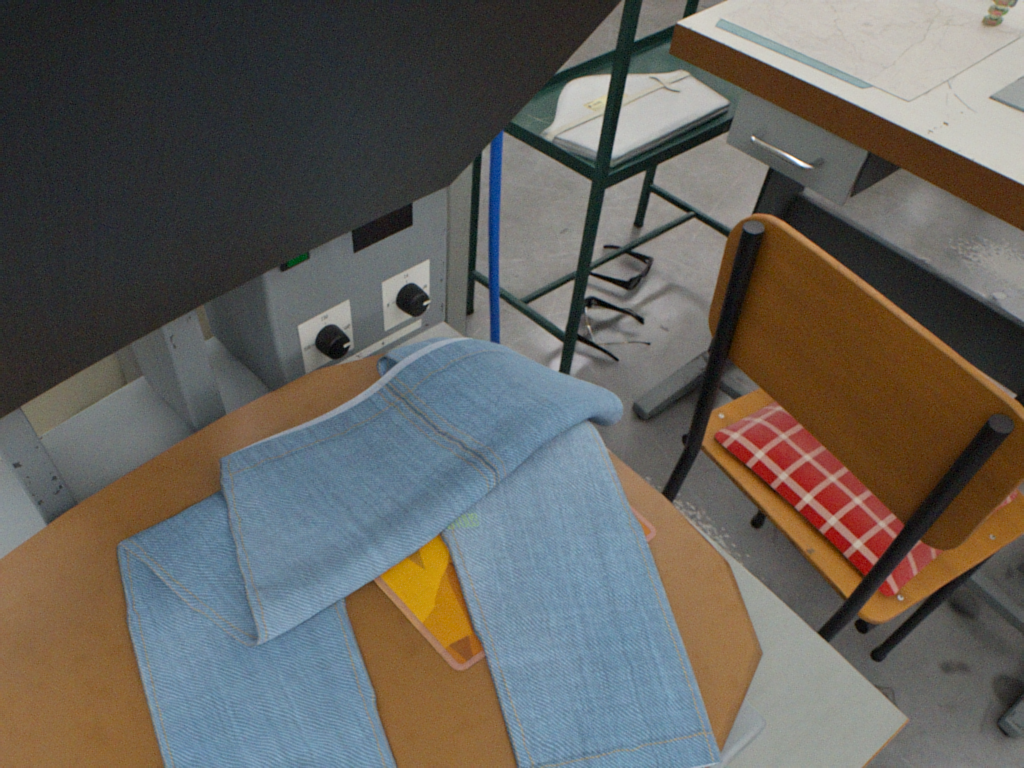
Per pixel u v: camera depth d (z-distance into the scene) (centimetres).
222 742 41.9
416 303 58.4
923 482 70.4
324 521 46.7
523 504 47.4
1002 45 91.0
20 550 48.8
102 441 61.2
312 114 25.0
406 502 46.5
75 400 75.4
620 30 102.5
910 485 72.2
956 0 97.1
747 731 47.6
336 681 43.0
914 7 96.5
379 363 53.3
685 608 44.2
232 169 25.9
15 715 43.6
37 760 42.4
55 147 18.2
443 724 42.0
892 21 95.1
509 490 47.9
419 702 42.6
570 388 50.9
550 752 40.7
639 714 41.3
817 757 52.8
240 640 44.2
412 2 20.9
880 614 89.8
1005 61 89.5
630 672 42.4
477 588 45.0
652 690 41.8
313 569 44.5
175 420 61.7
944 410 63.6
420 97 28.6
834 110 88.8
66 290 27.9
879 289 127.7
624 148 127.4
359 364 54.1
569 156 127.3
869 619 89.9
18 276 24.1
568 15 28.0
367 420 51.2
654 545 46.2
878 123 85.7
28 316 28.0
